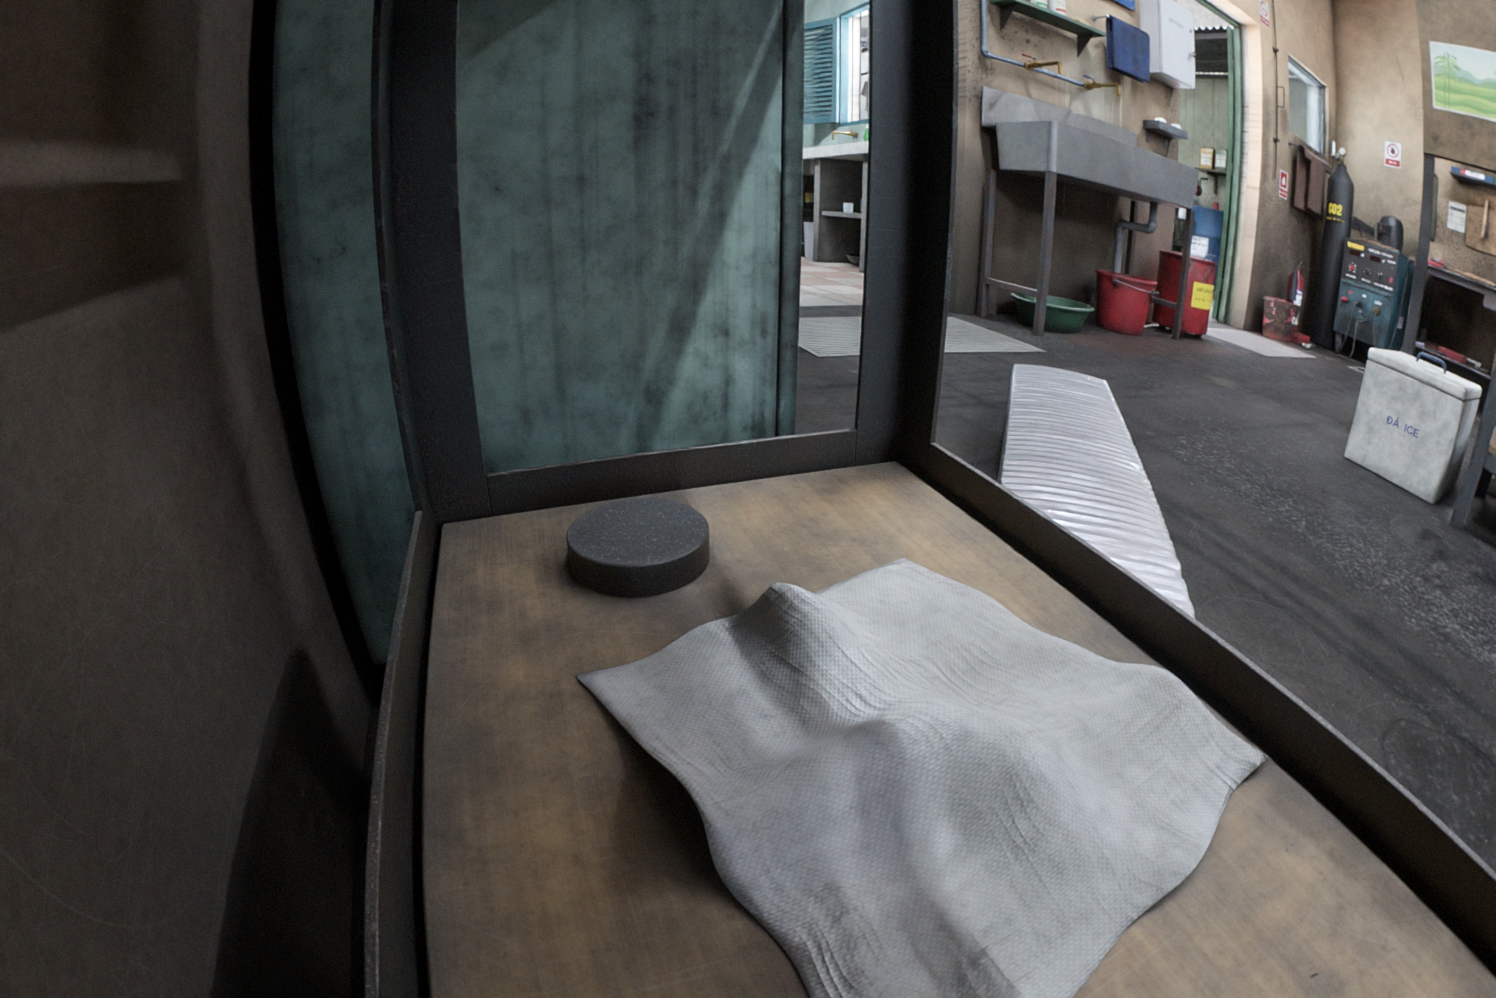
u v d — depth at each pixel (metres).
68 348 0.155
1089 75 2.242
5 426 0.117
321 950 0.276
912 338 0.475
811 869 0.190
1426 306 2.619
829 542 0.397
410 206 0.329
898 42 0.376
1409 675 0.505
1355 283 2.816
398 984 0.134
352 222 0.377
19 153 0.101
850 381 1.530
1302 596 0.687
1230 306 3.336
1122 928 0.158
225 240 0.306
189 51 0.210
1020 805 0.197
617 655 0.299
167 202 0.225
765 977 0.159
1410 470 1.016
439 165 0.325
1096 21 2.129
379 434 0.447
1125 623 0.312
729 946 0.169
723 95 0.426
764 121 0.445
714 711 0.264
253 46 0.294
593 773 0.233
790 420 0.564
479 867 0.189
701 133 0.435
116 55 0.144
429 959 0.153
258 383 0.371
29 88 0.094
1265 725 0.223
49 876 0.096
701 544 0.355
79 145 0.138
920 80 0.393
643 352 0.494
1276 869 0.163
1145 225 2.393
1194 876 0.171
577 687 0.278
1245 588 0.716
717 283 0.490
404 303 0.352
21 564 0.123
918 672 0.280
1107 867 0.180
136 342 0.210
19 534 0.123
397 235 0.333
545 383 0.478
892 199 0.427
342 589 0.526
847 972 0.159
